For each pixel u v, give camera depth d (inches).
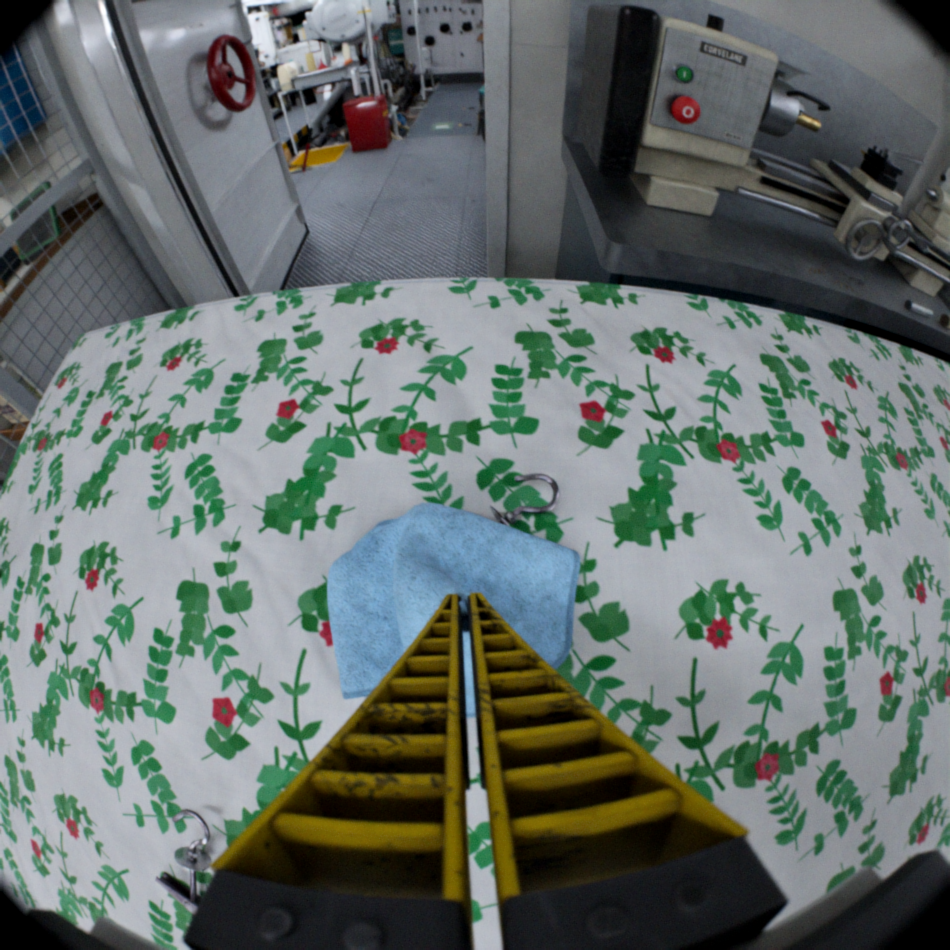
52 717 6.07
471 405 10.26
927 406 10.22
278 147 55.60
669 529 8.57
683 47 10.66
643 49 11.24
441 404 10.31
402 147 103.13
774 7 11.27
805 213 17.53
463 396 10.40
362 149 103.59
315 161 104.10
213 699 6.95
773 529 8.41
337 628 7.37
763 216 21.42
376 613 7.61
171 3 17.17
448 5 140.56
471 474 9.36
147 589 8.08
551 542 8.02
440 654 4.04
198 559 8.48
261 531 8.81
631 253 17.53
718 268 17.42
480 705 2.86
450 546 7.37
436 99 139.80
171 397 10.98
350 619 7.46
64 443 10.45
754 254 18.56
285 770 6.34
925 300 18.82
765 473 9.12
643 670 7.20
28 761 5.15
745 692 6.74
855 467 9.08
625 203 20.60
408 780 1.98
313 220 80.91
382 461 9.59
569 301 12.10
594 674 7.24
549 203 32.90
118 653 7.24
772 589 7.73
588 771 2.00
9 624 7.16
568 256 31.26
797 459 9.28
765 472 9.14
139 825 5.15
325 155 105.73
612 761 2.02
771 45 14.03
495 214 33.93
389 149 102.94
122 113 19.27
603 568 8.24
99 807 5.12
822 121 18.05
